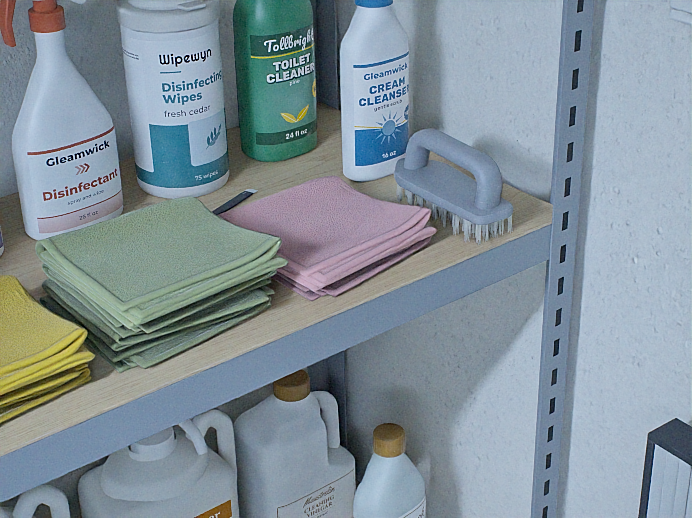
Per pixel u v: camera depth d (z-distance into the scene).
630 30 1.177
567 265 1.294
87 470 1.588
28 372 0.952
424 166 1.295
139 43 1.246
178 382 1.017
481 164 1.190
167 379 1.017
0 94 1.324
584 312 1.349
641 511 1.253
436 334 1.580
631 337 1.305
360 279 1.144
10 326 1.010
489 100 1.364
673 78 1.155
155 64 1.250
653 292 1.260
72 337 0.976
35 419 0.971
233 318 1.086
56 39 1.171
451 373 1.580
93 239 1.100
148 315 0.996
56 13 1.158
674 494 1.234
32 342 0.984
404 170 1.288
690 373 1.254
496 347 1.491
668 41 1.146
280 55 1.343
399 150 1.356
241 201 1.308
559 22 1.246
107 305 1.020
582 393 1.394
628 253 1.270
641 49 1.174
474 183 1.256
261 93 1.358
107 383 1.014
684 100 1.153
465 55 1.372
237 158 1.415
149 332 1.009
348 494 1.666
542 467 1.404
